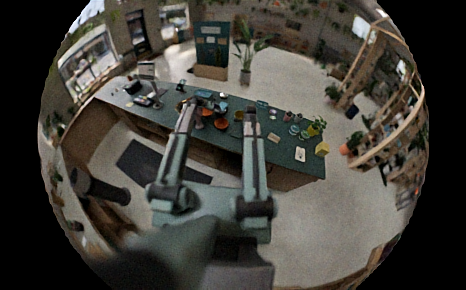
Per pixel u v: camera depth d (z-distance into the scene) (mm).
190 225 203
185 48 4921
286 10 4545
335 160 1885
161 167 426
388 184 1442
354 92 2407
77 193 555
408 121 481
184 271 57
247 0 4717
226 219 468
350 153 1886
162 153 1768
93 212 652
